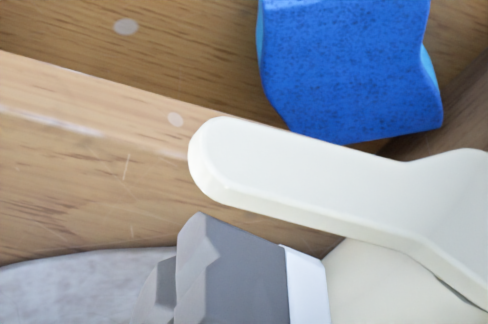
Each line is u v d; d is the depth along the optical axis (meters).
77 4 0.504
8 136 0.310
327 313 0.122
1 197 0.330
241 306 0.117
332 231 0.282
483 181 0.309
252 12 0.512
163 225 0.344
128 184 0.328
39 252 0.352
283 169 0.278
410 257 0.297
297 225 0.347
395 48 0.492
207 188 0.270
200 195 0.334
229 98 0.555
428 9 0.476
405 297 0.300
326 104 0.517
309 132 0.531
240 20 0.516
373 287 0.307
